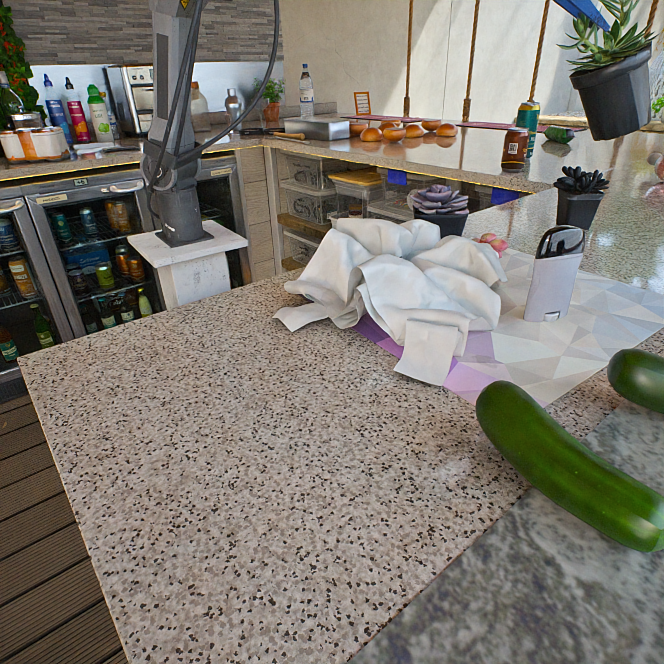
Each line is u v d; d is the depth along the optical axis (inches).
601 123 22.98
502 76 175.65
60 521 56.28
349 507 12.92
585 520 11.71
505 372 18.27
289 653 9.72
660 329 20.91
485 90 172.48
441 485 13.50
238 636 10.05
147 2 94.72
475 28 102.20
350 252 24.34
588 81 21.98
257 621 10.31
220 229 33.52
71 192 70.87
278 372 18.83
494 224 35.42
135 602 10.76
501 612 10.27
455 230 27.96
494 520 12.41
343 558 11.58
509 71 177.16
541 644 9.68
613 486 11.22
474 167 55.46
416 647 9.71
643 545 10.69
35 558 52.00
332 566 11.40
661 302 23.12
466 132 84.81
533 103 54.89
